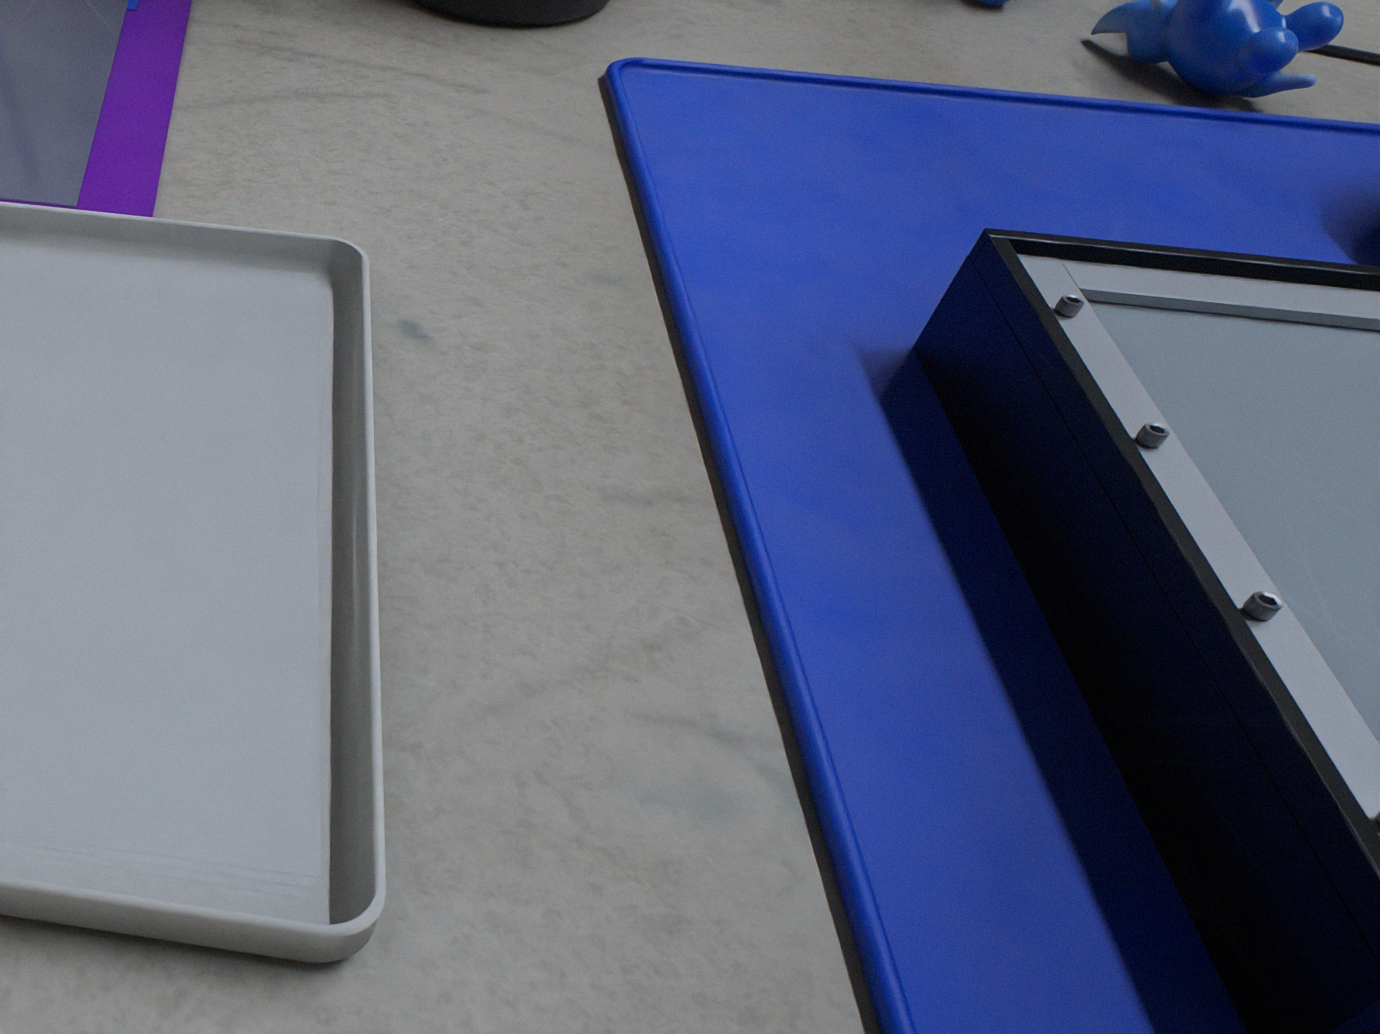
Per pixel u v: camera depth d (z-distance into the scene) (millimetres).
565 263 377
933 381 338
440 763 257
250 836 243
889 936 232
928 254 380
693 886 240
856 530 302
